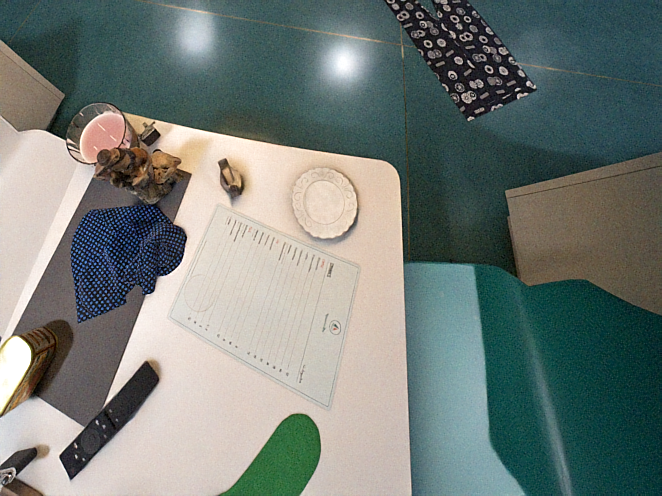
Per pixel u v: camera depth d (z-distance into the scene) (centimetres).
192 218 57.6
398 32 169.8
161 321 47.1
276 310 47.8
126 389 40.2
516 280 64.2
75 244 54.0
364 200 58.5
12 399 36.2
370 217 56.4
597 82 143.3
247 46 168.1
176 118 144.2
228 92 152.0
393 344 44.0
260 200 59.5
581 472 44.4
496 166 122.7
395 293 48.4
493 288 65.7
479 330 61.9
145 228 55.0
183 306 48.4
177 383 42.0
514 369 57.0
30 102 121.3
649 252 58.5
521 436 50.5
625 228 64.6
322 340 44.9
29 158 90.3
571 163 120.5
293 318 47.0
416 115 139.9
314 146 134.0
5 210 81.6
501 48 159.0
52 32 177.3
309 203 57.4
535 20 170.3
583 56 153.4
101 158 42.7
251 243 54.6
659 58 149.4
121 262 51.6
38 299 48.5
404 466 35.2
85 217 56.9
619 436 42.5
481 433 51.4
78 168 63.7
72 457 35.8
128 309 47.9
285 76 156.3
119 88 154.3
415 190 119.7
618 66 148.1
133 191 56.8
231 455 36.8
